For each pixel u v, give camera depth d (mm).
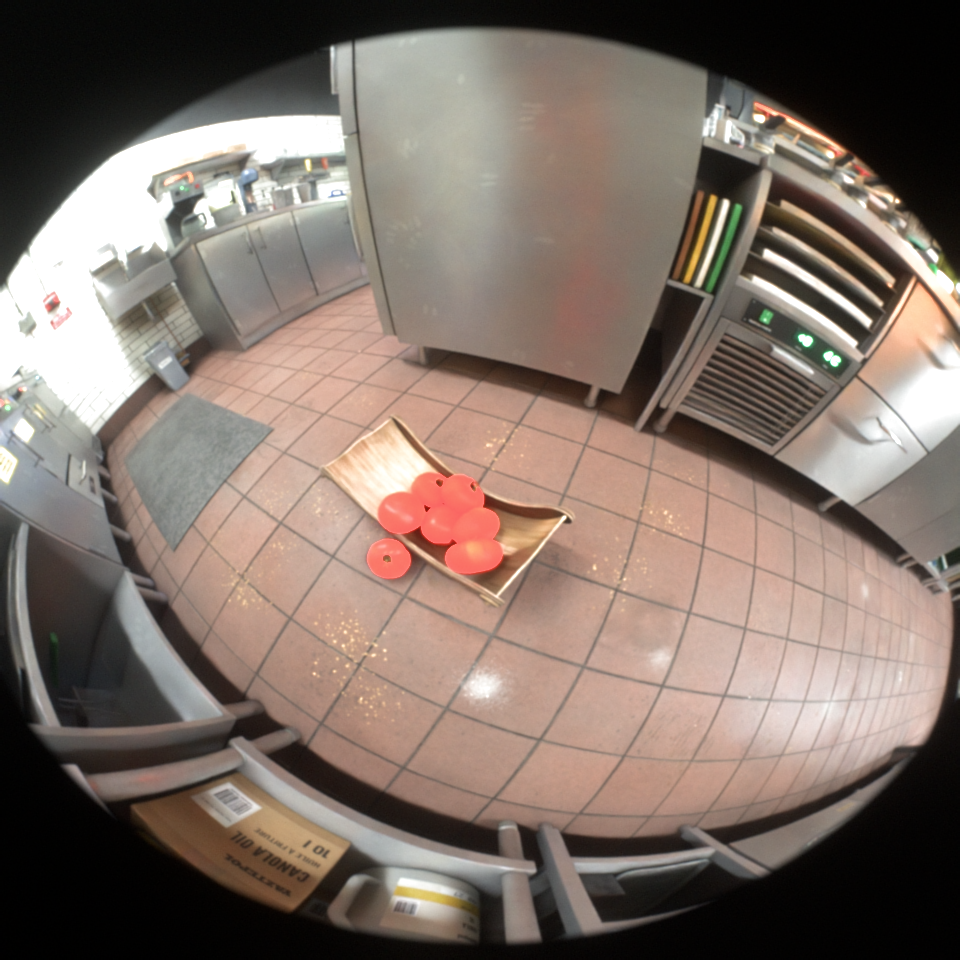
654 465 749
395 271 626
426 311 735
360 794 279
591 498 692
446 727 404
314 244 1142
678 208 244
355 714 408
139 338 821
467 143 230
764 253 222
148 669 251
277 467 755
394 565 545
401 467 631
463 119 162
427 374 978
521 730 399
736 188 172
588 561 603
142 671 241
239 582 556
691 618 510
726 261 314
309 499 693
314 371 1038
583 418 848
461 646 506
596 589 566
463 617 540
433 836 213
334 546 622
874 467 344
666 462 756
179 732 134
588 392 923
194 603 504
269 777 175
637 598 552
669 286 883
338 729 381
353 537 637
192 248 543
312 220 982
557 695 441
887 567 443
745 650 441
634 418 855
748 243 222
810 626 430
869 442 322
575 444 788
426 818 251
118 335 657
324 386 969
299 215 883
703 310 418
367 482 590
